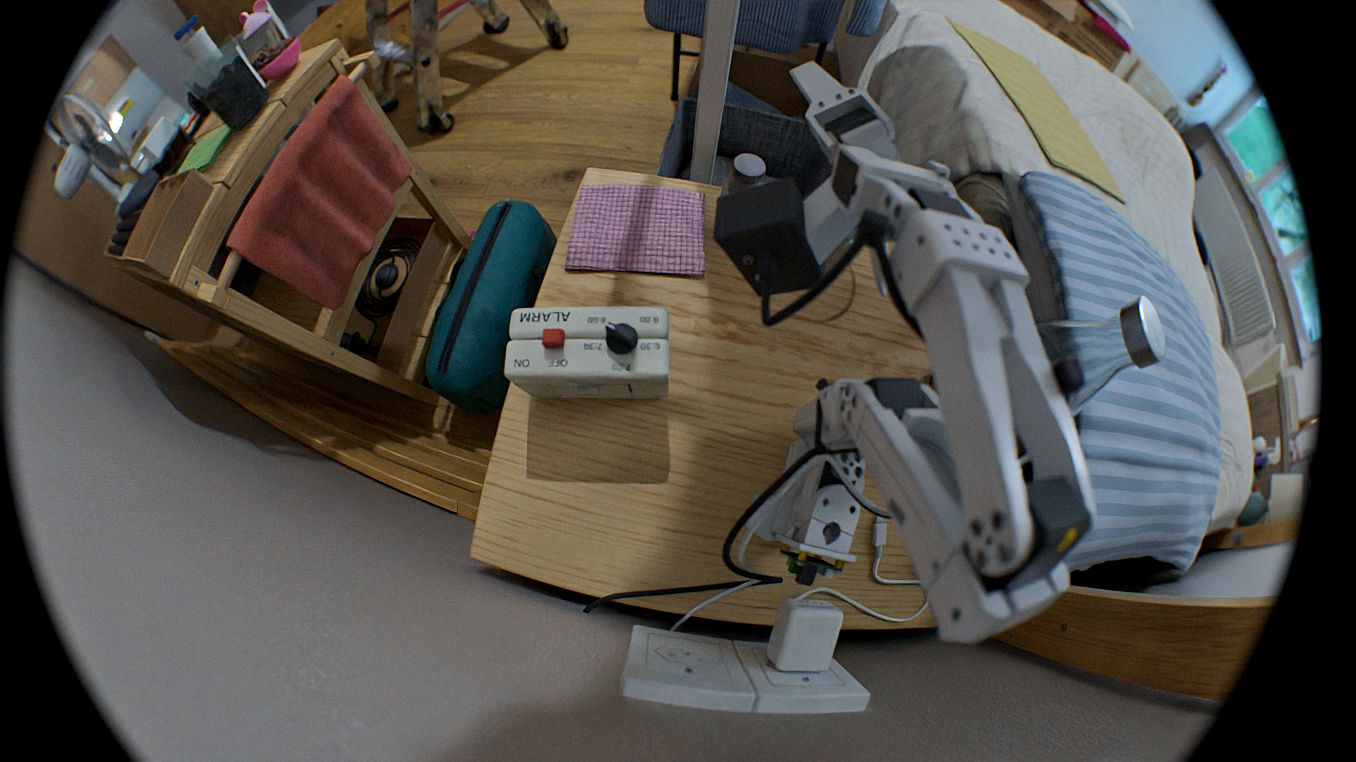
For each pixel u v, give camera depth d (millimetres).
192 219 215
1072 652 131
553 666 180
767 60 825
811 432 275
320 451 497
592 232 358
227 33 483
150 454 136
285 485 284
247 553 137
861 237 148
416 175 611
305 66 291
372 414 800
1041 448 100
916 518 124
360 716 80
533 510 299
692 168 420
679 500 302
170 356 542
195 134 297
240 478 229
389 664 123
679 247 354
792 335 340
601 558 289
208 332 939
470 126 1138
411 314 770
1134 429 202
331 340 510
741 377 329
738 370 331
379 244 577
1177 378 188
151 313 640
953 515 112
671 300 348
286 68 278
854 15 533
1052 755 58
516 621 226
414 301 770
